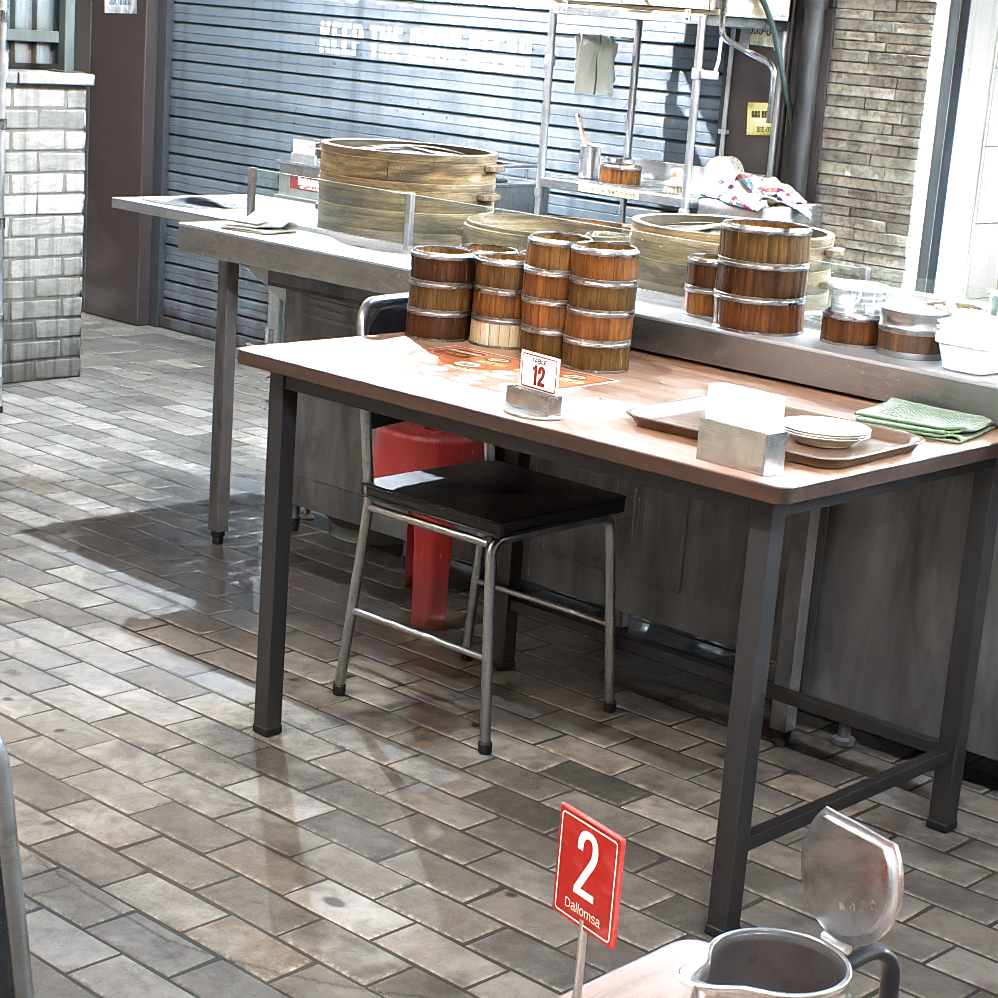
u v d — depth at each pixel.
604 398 3.509
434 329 3.965
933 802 3.684
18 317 7.048
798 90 5.981
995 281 6.706
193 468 6.043
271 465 3.782
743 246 3.816
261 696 3.893
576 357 3.760
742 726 3.093
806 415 3.413
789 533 4.257
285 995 2.906
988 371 3.566
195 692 4.123
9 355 7.059
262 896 3.215
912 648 3.882
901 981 3.089
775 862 3.496
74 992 2.864
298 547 5.268
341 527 5.355
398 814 3.581
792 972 1.292
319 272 4.638
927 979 3.101
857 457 3.079
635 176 6.087
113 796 3.561
